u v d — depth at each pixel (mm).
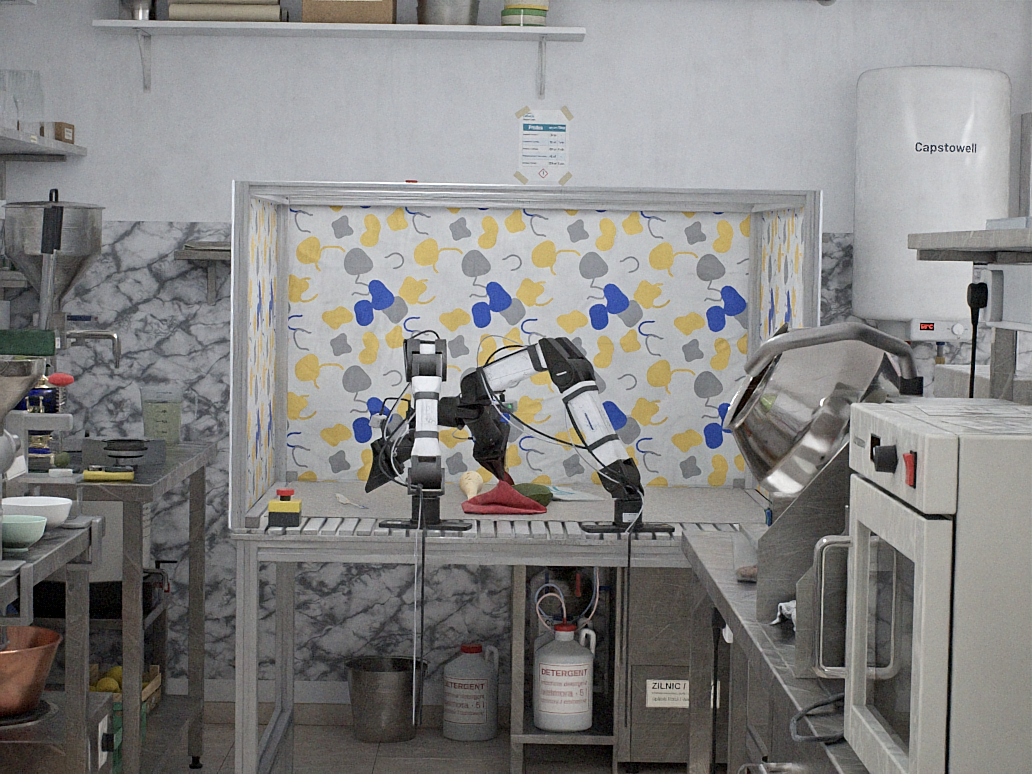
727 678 6202
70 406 6774
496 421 5294
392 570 6807
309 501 5474
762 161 6744
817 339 3621
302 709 6825
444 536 4964
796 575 3277
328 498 5548
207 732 6703
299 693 6829
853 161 6746
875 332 3677
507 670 6827
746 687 3689
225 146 6733
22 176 6735
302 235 5950
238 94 6725
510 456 5991
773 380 3967
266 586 6808
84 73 6719
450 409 5229
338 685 6828
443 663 6824
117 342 5902
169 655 6819
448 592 6812
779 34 6723
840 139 6742
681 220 5961
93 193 6739
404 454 5375
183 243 6747
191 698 6196
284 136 6733
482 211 5952
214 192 6741
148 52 6710
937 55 6729
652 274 5968
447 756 6442
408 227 5952
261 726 6805
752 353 5960
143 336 6763
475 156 6739
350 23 6468
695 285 5971
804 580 2843
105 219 6744
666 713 6207
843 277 6764
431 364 5109
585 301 5970
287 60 6720
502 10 6553
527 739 6164
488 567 6808
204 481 6187
